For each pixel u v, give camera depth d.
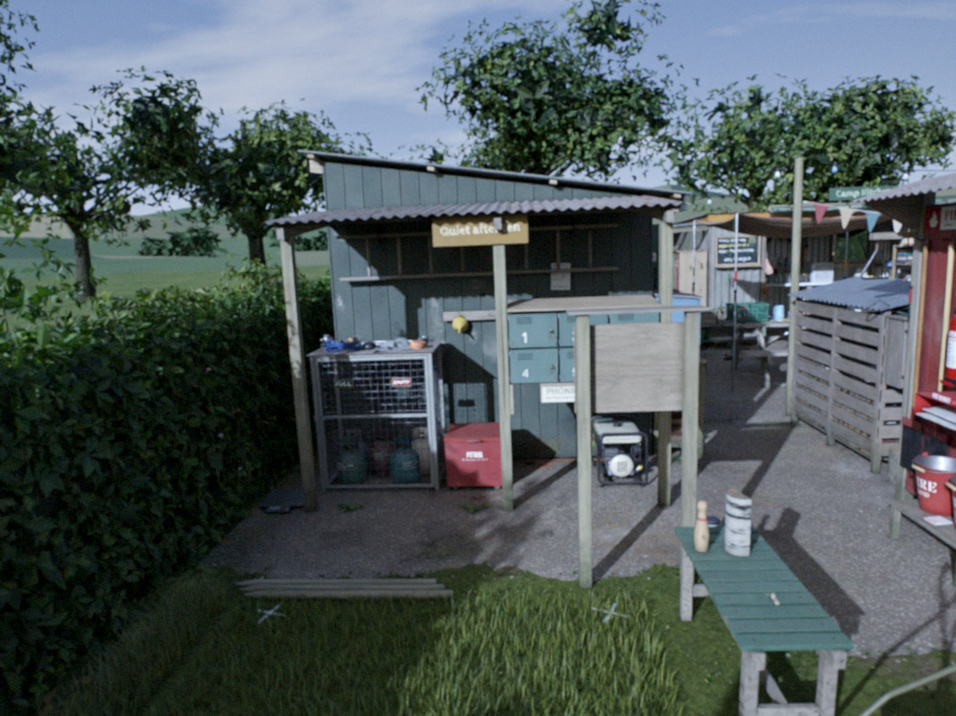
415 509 4.331
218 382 4.094
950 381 3.309
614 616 2.870
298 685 2.533
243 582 3.348
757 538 2.745
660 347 3.051
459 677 2.575
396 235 4.910
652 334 3.043
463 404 5.232
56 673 2.570
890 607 2.911
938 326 3.643
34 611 2.406
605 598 3.117
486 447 4.574
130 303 3.830
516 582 3.309
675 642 2.739
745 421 6.110
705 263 10.469
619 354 3.069
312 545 3.841
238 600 3.223
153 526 3.324
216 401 4.008
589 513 3.153
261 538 3.964
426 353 4.489
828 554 3.443
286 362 5.305
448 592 3.155
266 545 3.863
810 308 5.525
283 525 4.150
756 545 2.681
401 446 4.632
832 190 10.032
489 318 5.043
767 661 2.582
